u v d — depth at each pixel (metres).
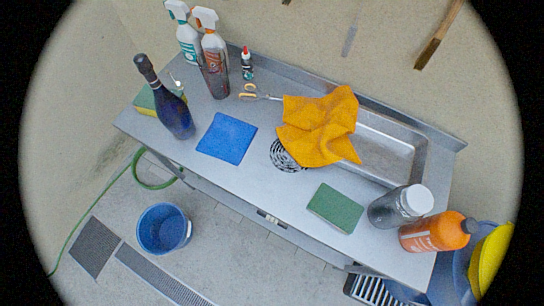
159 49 1.183
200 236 1.403
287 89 0.816
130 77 1.359
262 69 0.858
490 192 0.811
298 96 0.800
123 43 1.198
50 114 0.980
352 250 0.586
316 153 0.665
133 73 1.366
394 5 0.489
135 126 0.745
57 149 1.096
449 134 0.675
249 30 0.785
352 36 0.574
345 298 1.256
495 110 0.546
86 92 1.128
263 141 0.724
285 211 0.629
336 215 0.596
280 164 0.683
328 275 1.313
